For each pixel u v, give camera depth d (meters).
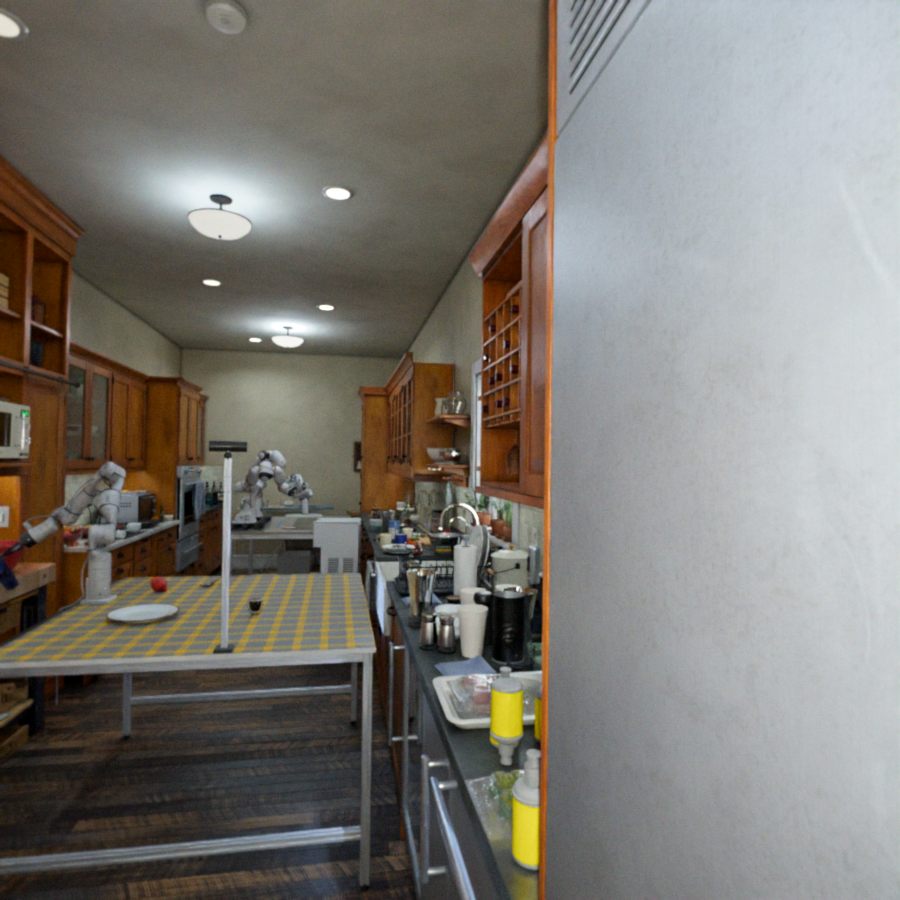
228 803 2.533
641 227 0.526
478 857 1.069
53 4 1.911
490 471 2.423
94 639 2.067
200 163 2.957
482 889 1.036
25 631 2.153
